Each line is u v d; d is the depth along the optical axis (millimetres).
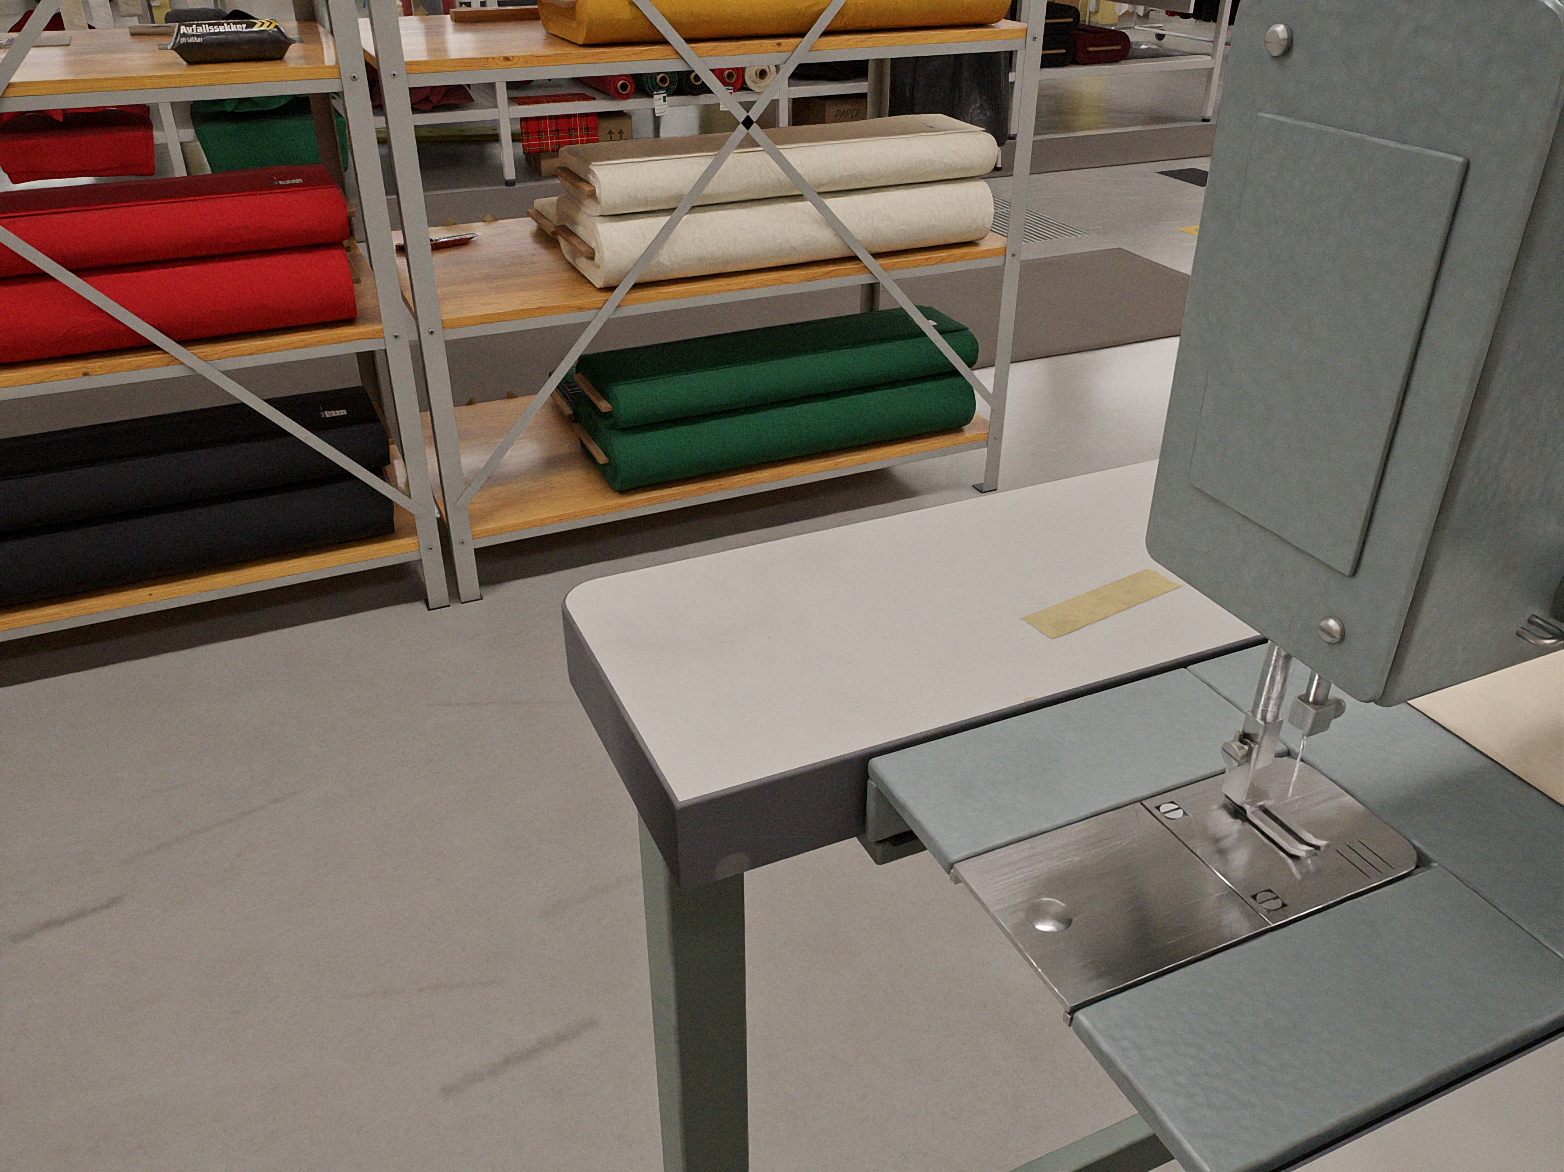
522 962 1492
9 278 1736
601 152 2082
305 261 1854
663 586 535
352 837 1681
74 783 1776
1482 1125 309
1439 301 267
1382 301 278
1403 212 268
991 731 447
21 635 1913
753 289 2159
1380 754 436
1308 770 429
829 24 2013
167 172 5189
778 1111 1316
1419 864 398
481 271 2180
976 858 390
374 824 1703
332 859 1644
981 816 407
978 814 408
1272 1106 313
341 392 2171
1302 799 416
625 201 2010
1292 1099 315
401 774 1796
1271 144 297
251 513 1988
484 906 1571
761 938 1527
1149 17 10415
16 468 1888
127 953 1501
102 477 1887
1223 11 6022
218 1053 1377
